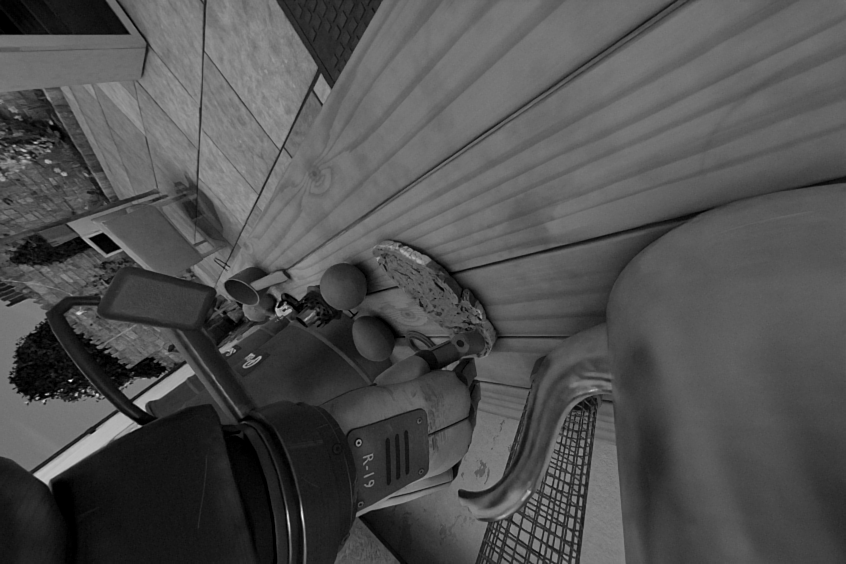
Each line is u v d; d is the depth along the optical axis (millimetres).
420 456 122
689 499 61
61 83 1478
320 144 235
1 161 3426
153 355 6223
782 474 52
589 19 109
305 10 916
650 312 102
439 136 174
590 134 133
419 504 422
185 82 1537
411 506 427
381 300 366
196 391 541
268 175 1719
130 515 56
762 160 109
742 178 115
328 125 216
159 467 64
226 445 76
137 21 1412
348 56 937
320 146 236
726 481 57
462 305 257
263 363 391
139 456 64
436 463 129
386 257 268
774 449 55
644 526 69
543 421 141
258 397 354
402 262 259
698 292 88
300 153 257
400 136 188
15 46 1157
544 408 146
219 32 1170
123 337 5934
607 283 178
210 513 62
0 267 4792
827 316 62
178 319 87
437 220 221
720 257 90
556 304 212
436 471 131
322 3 869
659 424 77
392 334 394
